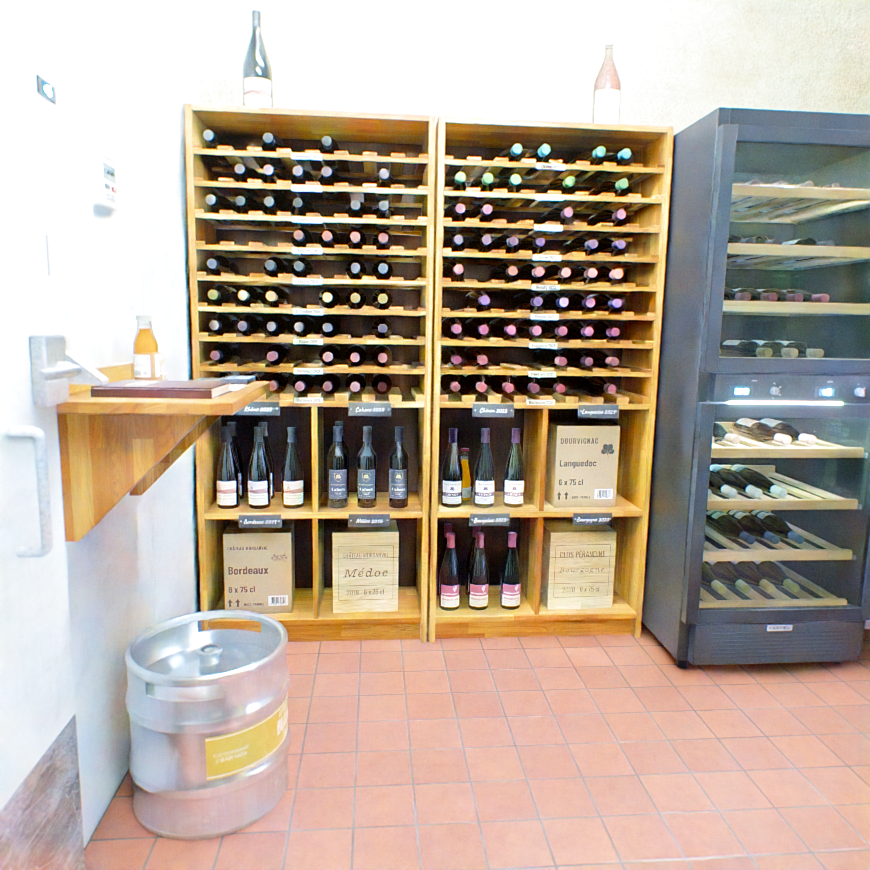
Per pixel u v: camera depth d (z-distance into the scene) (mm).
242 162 2500
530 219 2749
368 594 2648
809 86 2782
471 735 2045
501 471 2893
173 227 2251
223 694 1632
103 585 1681
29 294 1177
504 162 2402
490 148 2695
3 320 1095
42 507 1130
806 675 2442
